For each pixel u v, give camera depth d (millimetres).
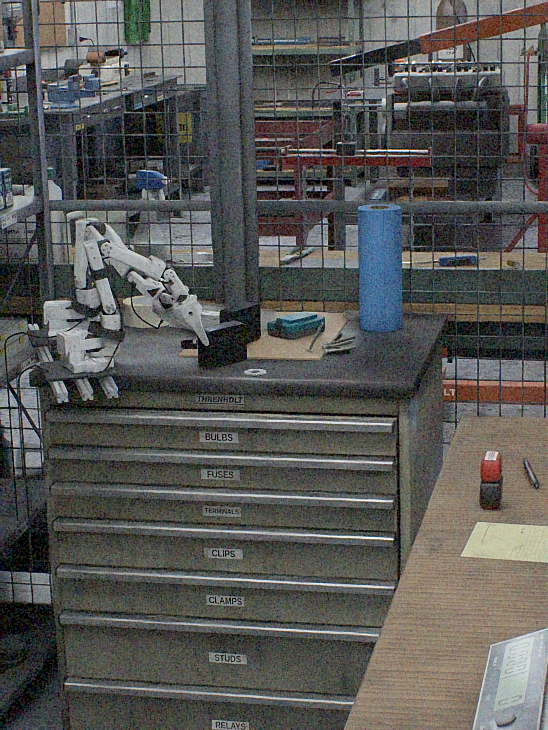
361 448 3266
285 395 3291
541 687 1745
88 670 3520
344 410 3273
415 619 2082
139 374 3326
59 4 10430
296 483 3313
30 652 3963
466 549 2311
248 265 3859
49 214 3903
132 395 3359
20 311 4072
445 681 1907
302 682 3421
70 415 3350
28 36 3807
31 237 4091
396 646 2005
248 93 3758
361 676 3390
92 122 8905
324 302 3850
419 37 5968
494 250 9284
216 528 3357
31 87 3836
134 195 10203
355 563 3330
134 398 3360
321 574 3351
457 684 1898
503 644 1901
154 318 3721
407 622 2074
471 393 5923
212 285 3952
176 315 3424
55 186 4104
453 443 2792
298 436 3287
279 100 12064
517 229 9910
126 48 11901
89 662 3514
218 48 3729
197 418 3295
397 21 11878
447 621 2073
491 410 6200
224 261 3852
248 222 3833
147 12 12038
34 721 3830
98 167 11352
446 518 2437
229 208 3817
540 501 2496
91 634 3496
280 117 12233
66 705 3573
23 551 4341
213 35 3741
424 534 2375
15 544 4394
